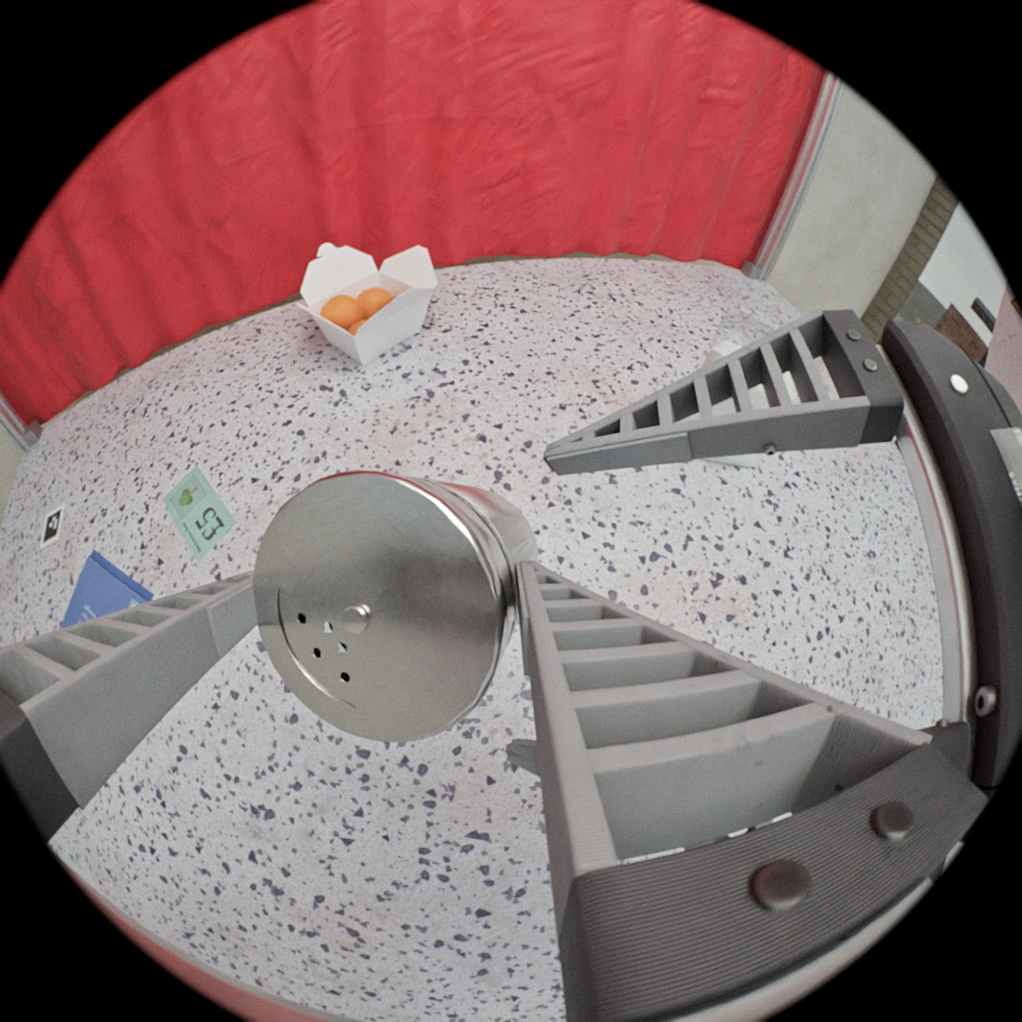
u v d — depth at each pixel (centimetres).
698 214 64.4
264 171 36.7
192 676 6.2
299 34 17.2
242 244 45.1
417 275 49.2
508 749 8.3
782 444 9.0
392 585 8.3
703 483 45.8
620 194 58.6
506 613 8.5
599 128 45.4
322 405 47.0
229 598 7.8
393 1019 15.6
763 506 45.1
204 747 27.7
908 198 71.4
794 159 49.8
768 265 75.5
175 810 23.7
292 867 23.8
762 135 45.5
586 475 44.7
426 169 47.2
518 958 21.3
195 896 19.1
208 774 26.5
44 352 34.1
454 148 44.0
